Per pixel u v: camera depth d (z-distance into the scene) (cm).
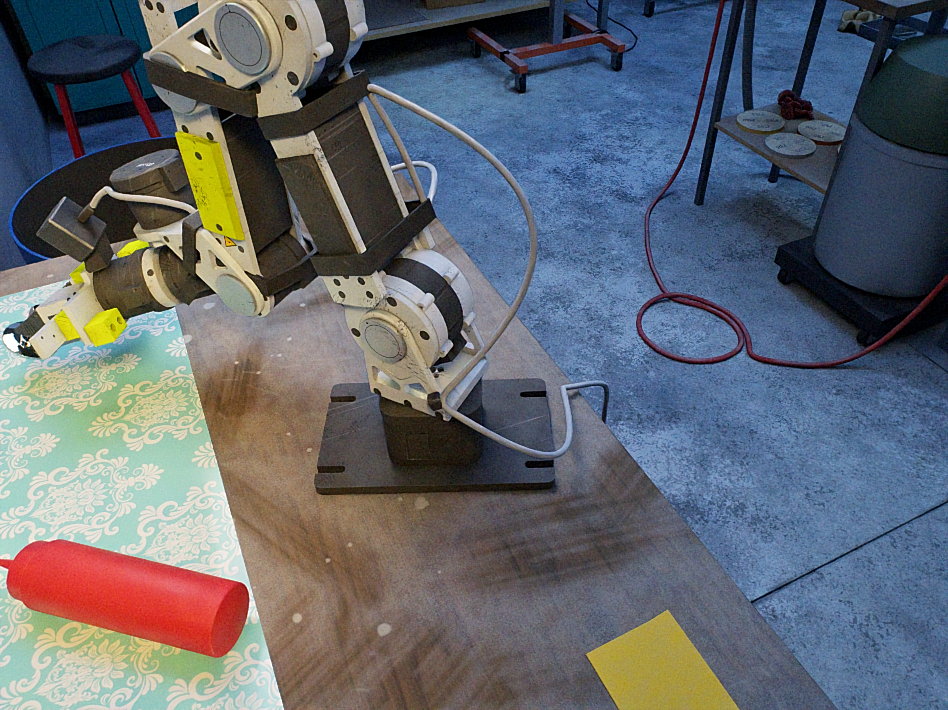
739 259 240.8
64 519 63.0
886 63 182.8
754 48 372.7
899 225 189.7
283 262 63.4
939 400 192.8
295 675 52.8
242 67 46.1
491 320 81.2
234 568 59.1
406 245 57.5
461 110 328.4
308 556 59.9
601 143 302.1
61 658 54.0
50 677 53.0
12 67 285.2
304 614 56.2
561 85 345.4
